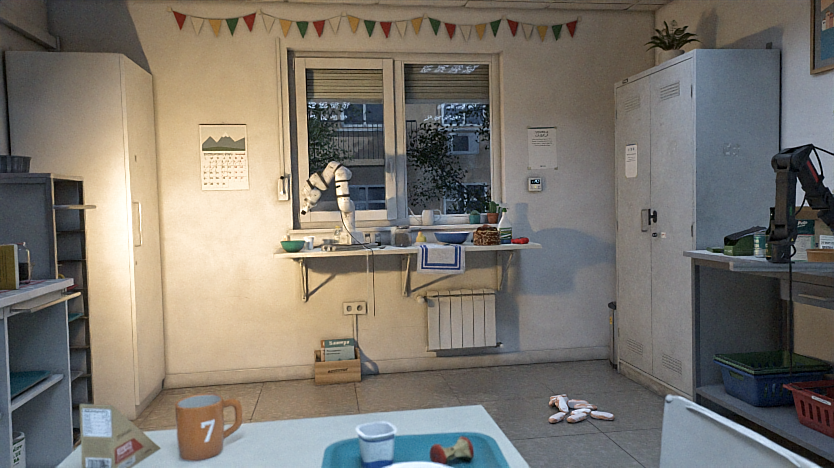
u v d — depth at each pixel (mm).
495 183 4465
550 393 3753
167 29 3987
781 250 2257
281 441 1161
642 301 3810
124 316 3451
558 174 4431
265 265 4139
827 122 3003
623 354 4079
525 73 4364
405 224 4375
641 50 4490
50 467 2623
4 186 2606
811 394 2565
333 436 1179
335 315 4224
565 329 4486
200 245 4070
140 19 3960
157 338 3883
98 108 3389
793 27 3200
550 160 4415
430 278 4317
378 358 4282
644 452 2861
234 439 1178
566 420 3290
